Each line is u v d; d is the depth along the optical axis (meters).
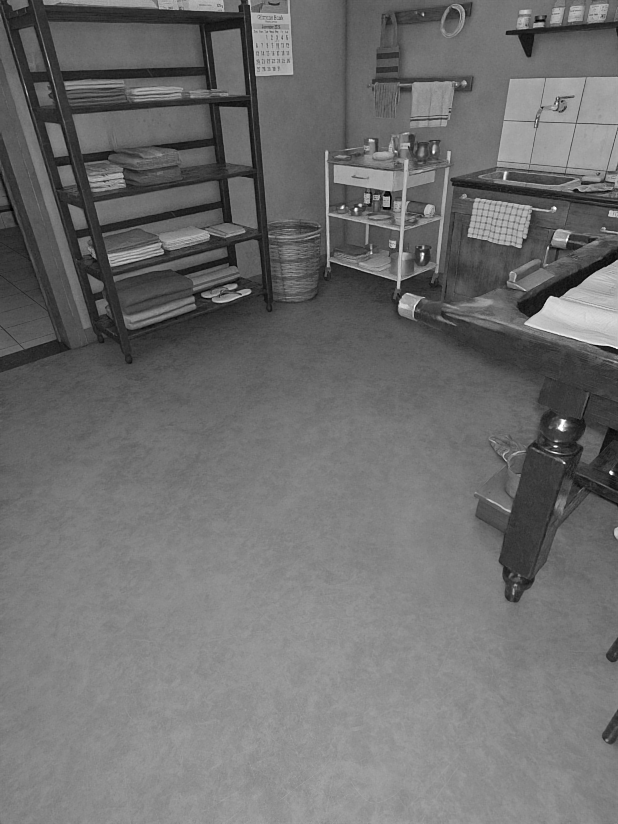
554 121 2.603
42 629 1.418
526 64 2.601
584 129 2.519
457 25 2.772
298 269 3.222
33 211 2.488
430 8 2.824
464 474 1.893
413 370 2.554
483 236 2.634
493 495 1.632
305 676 1.282
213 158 3.017
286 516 1.746
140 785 1.097
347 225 3.938
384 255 3.592
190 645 1.363
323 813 1.045
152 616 1.440
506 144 2.821
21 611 1.468
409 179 2.997
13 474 1.983
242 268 3.463
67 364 2.737
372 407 2.288
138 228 2.879
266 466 1.971
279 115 3.200
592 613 1.400
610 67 2.353
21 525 1.754
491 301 1.115
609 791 1.059
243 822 1.037
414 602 1.448
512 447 2.005
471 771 1.098
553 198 2.352
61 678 1.300
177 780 1.103
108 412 2.329
